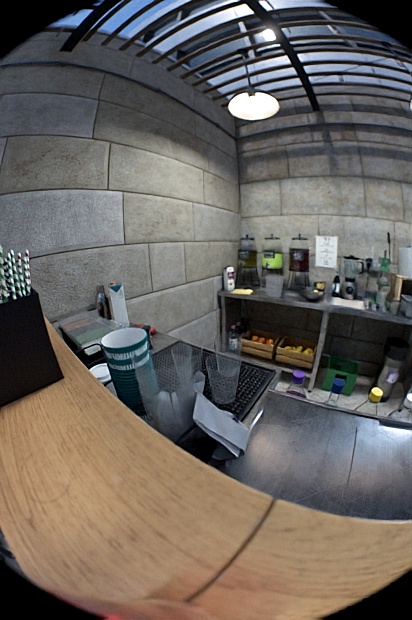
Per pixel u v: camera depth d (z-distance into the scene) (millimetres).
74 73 353
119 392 299
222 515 85
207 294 1799
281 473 249
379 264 1333
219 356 662
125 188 973
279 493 212
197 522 80
